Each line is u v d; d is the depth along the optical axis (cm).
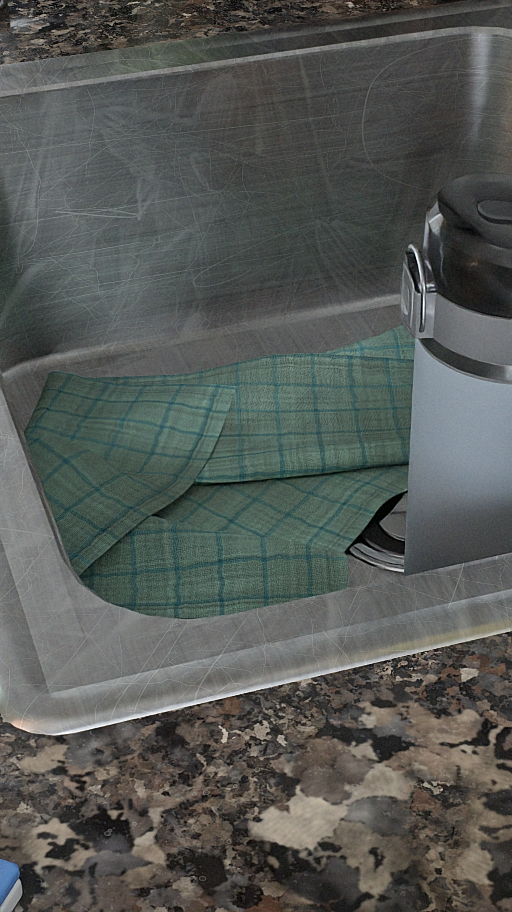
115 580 88.4
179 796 53.8
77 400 100.8
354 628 59.5
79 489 91.1
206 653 58.7
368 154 105.2
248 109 101.3
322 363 102.9
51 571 62.4
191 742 55.6
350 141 104.4
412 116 104.8
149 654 58.7
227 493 94.4
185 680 57.4
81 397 101.2
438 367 68.3
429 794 53.7
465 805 53.3
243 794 53.8
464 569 62.1
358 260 108.8
